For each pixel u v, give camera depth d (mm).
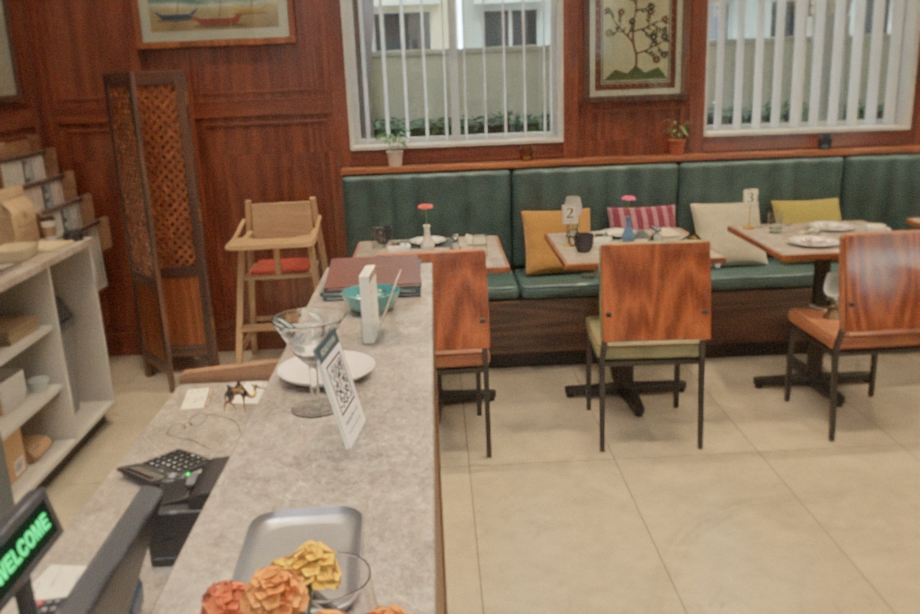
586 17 4617
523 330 4527
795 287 4521
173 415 2102
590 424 3867
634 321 3392
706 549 2846
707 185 4756
